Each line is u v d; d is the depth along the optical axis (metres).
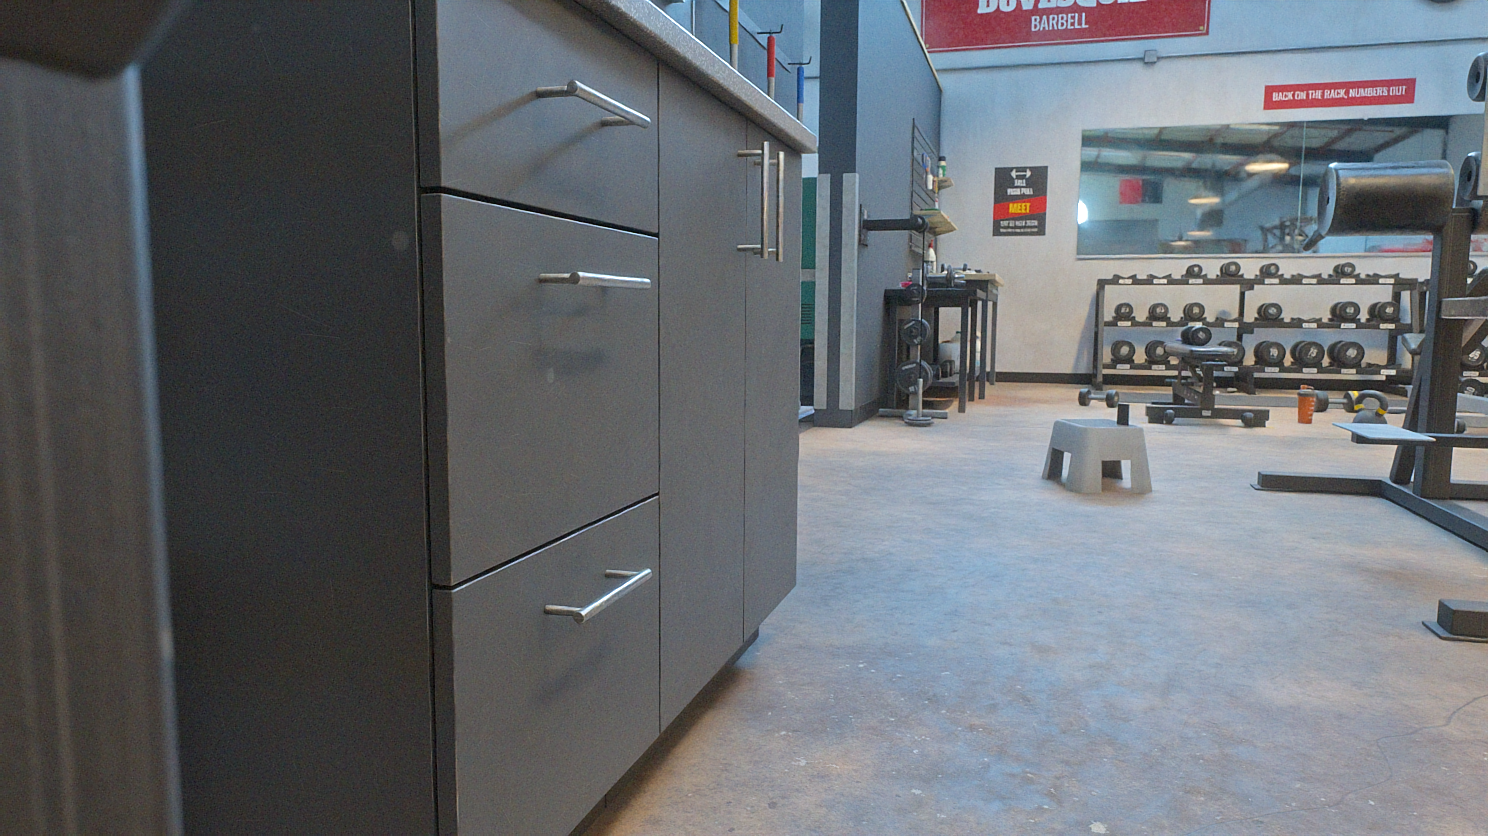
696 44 1.121
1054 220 8.840
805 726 1.441
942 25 8.921
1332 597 2.132
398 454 0.733
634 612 1.074
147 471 0.102
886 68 5.948
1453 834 1.152
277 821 0.800
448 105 0.707
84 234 0.094
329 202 0.727
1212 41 8.349
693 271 1.214
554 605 0.875
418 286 0.714
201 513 0.789
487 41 0.752
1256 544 2.628
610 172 0.973
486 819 0.794
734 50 2.898
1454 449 4.602
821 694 1.563
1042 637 1.850
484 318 0.763
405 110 0.702
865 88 5.298
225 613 0.792
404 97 0.701
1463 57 7.871
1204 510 3.089
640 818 1.174
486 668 0.785
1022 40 8.754
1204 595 2.140
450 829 0.757
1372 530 2.815
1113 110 8.615
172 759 0.107
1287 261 8.363
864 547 2.560
